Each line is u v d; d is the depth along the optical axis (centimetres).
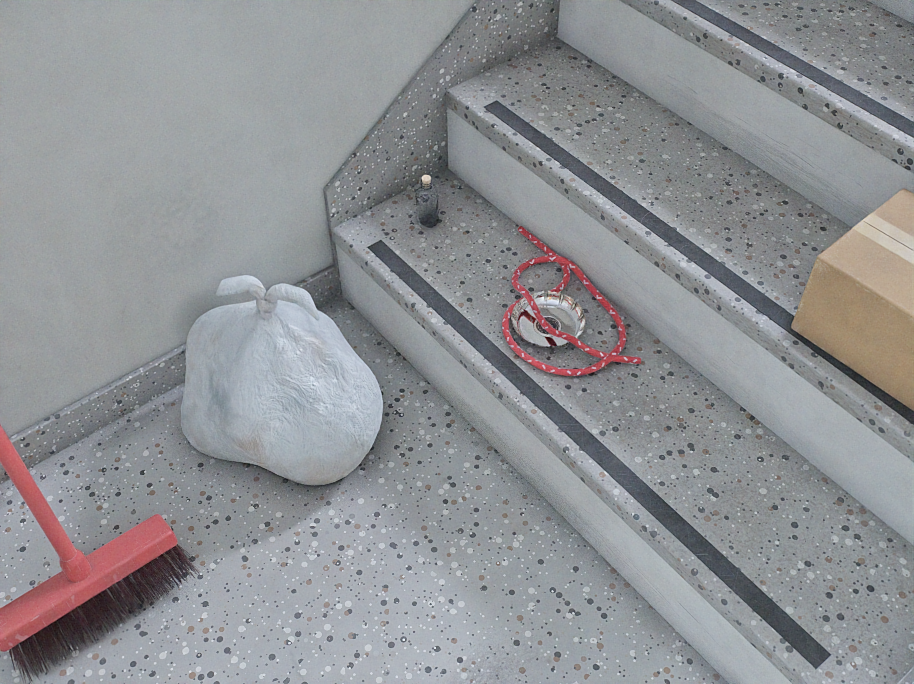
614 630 146.9
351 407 151.8
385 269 171.1
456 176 186.8
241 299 175.8
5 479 164.1
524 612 148.9
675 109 169.8
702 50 158.4
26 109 128.6
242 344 149.2
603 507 146.3
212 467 166.0
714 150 163.7
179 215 155.4
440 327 162.4
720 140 164.8
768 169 159.5
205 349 157.8
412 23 162.1
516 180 171.3
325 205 174.7
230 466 166.1
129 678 142.8
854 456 136.8
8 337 148.6
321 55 154.1
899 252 128.1
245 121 152.5
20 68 124.8
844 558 134.9
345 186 173.5
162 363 171.1
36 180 135.7
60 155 135.8
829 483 142.6
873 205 146.4
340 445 152.8
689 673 142.6
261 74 149.0
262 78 149.6
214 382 154.7
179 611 149.4
